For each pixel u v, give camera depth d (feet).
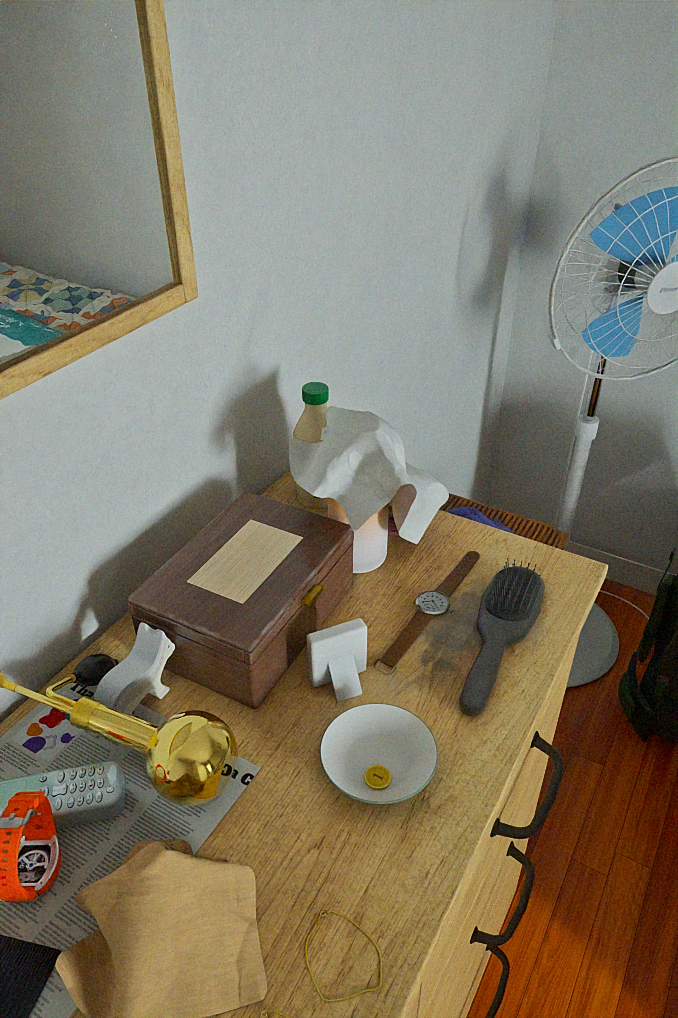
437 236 4.555
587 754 5.705
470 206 4.860
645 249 4.200
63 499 2.554
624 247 4.170
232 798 2.330
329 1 3.004
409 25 3.572
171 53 2.397
